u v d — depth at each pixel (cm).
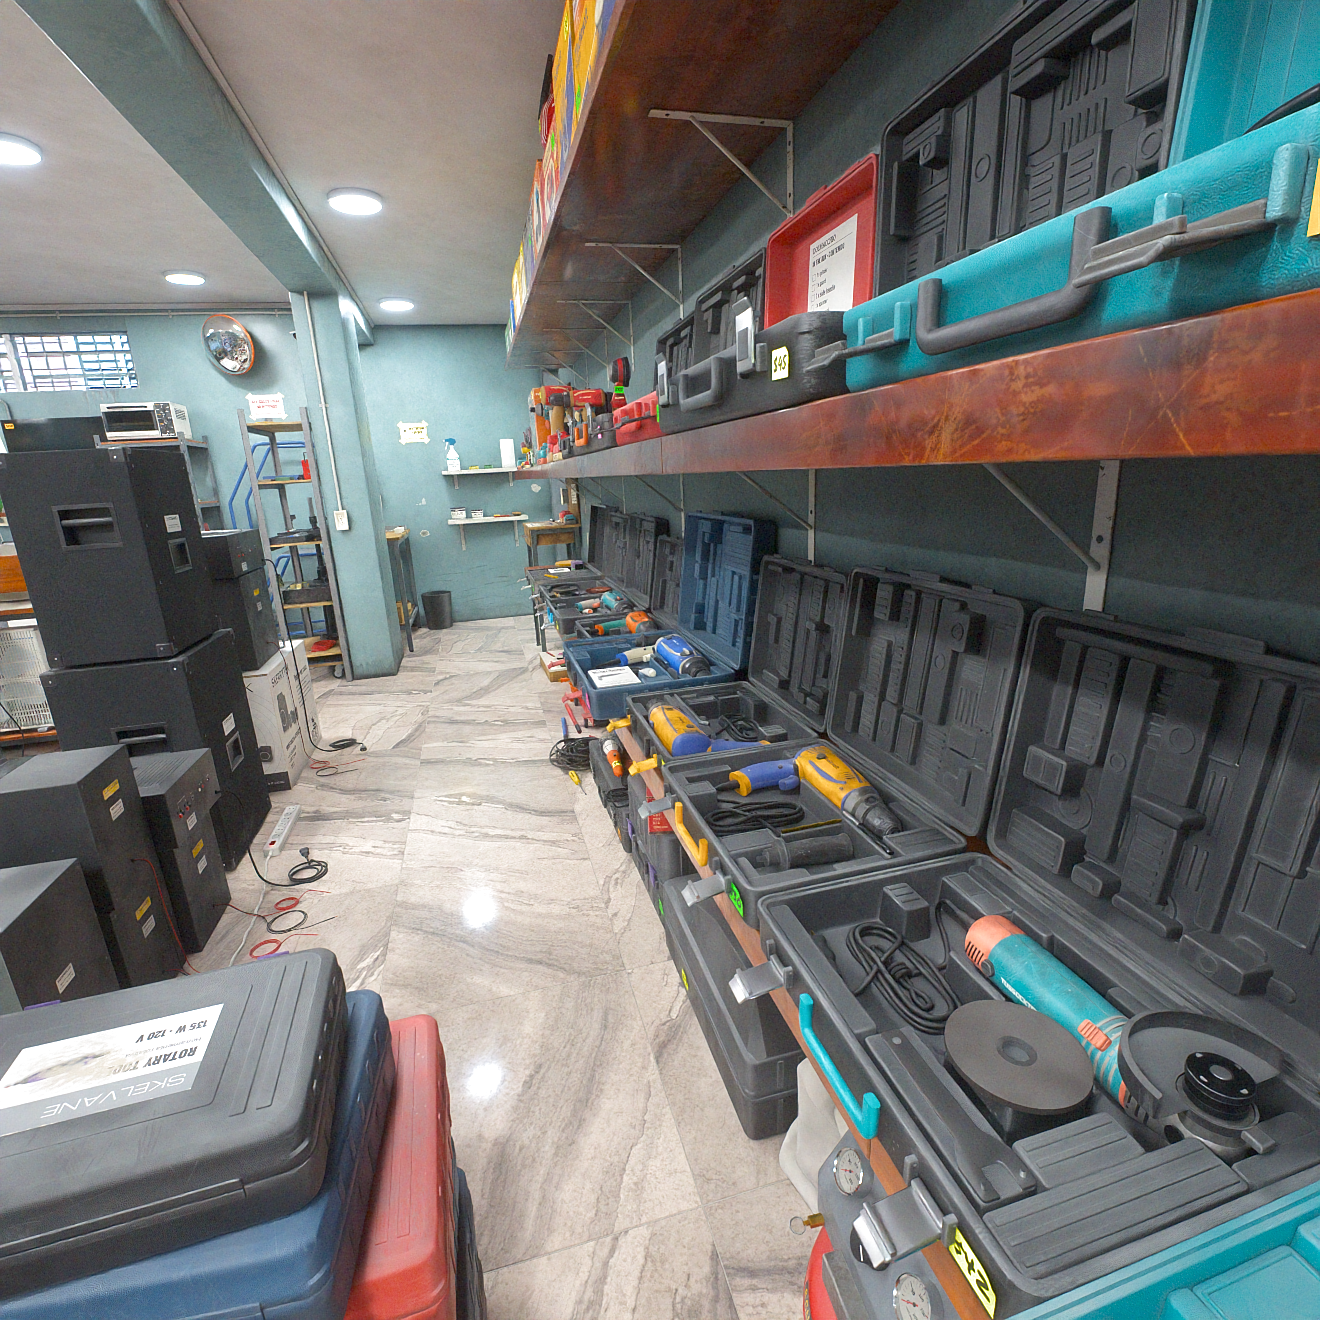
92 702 198.7
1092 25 65.1
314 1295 53.2
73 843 143.5
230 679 238.0
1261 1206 44.0
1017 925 75.5
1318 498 55.3
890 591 108.6
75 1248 48.7
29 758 155.3
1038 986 64.7
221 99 203.3
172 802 172.8
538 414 288.2
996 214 82.0
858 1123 55.8
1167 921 66.8
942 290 41.0
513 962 174.6
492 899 201.5
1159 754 67.7
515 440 577.6
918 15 93.0
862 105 107.7
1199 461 64.3
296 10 175.0
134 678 200.0
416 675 442.1
